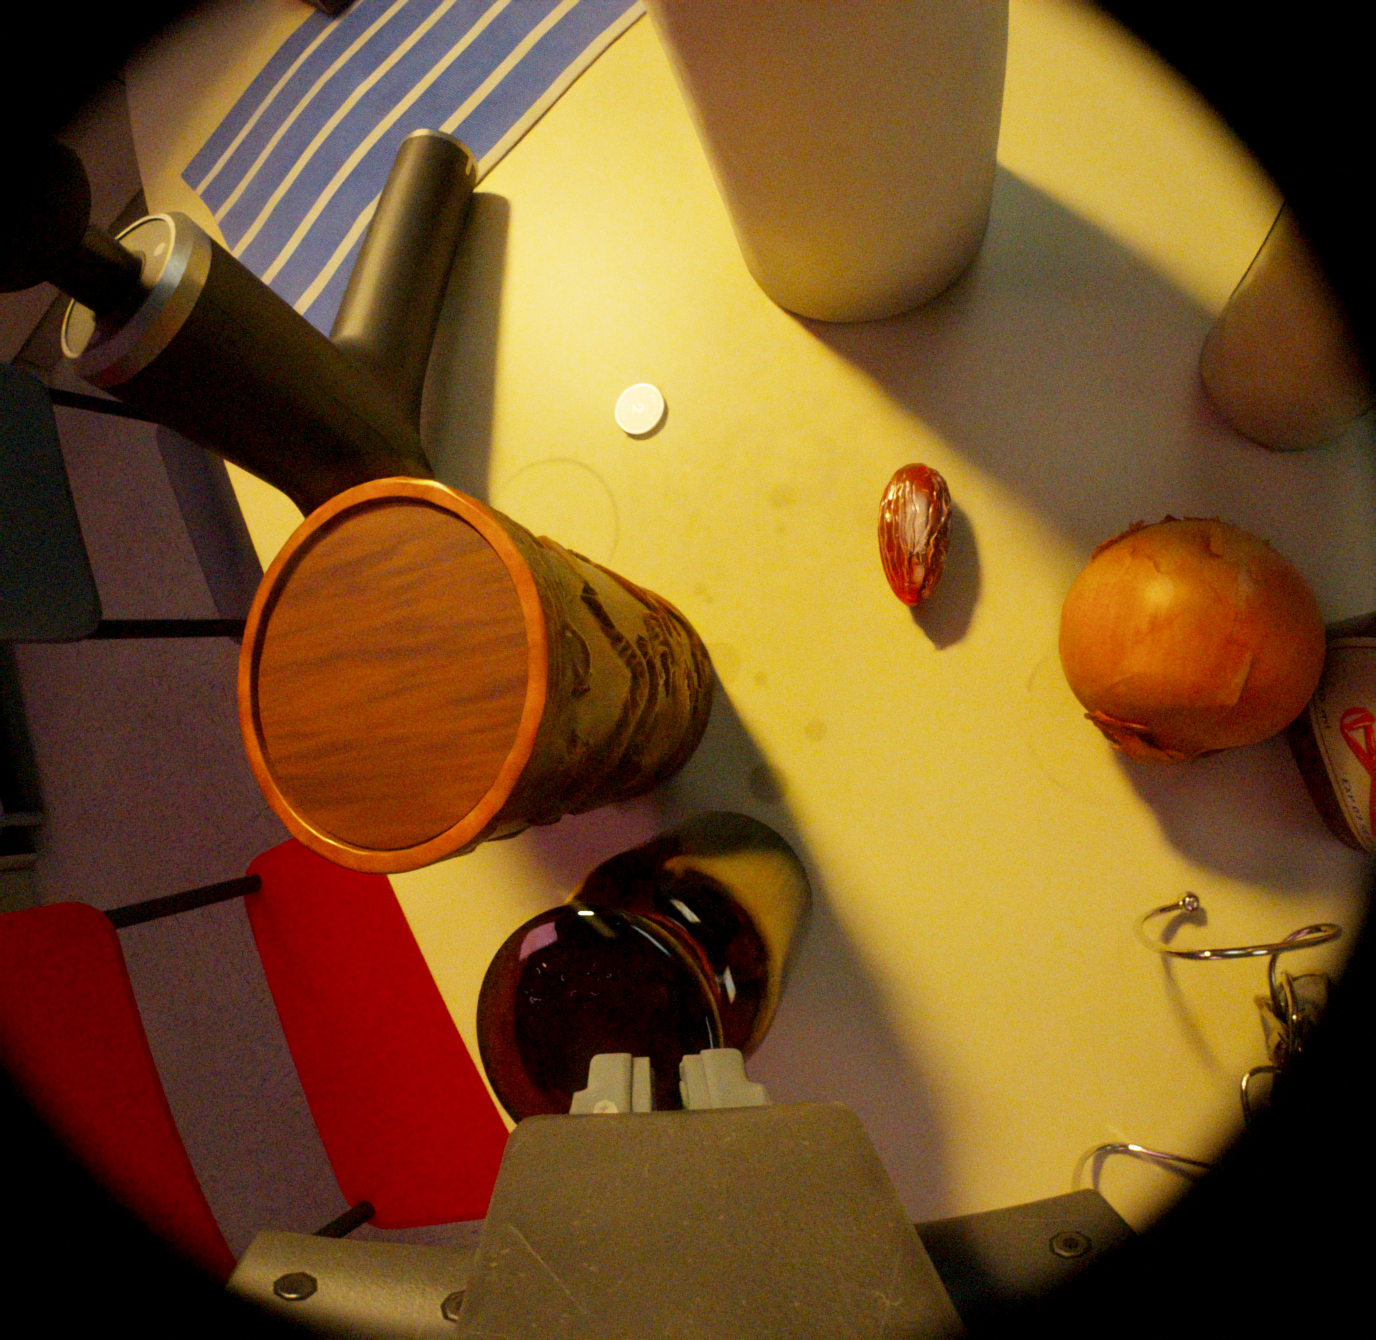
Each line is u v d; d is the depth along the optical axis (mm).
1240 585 159
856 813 257
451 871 317
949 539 241
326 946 697
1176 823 217
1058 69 255
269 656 178
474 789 151
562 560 177
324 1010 690
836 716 263
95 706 1596
